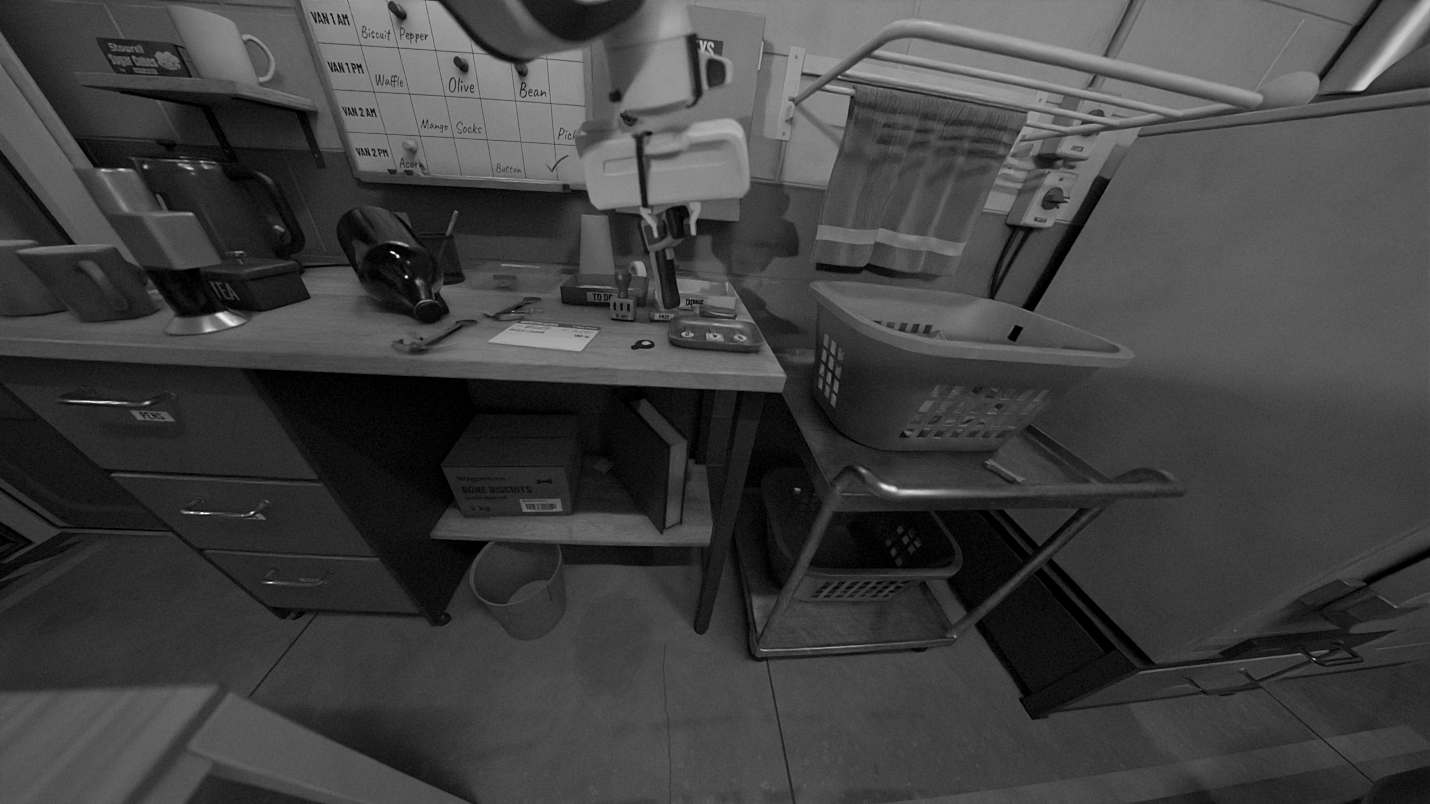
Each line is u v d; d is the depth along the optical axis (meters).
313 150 0.685
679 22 0.281
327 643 0.835
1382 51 0.596
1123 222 0.697
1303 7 0.617
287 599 0.784
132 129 0.646
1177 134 0.612
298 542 0.661
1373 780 0.715
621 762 0.708
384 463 0.697
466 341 0.473
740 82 0.613
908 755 0.745
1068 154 0.712
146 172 0.515
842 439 0.630
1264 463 0.503
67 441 0.502
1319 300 0.459
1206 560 0.558
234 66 0.535
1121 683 0.691
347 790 0.338
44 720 0.205
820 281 0.712
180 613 0.846
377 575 0.734
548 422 0.974
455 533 0.856
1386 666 0.904
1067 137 0.693
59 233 0.548
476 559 0.836
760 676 0.871
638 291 0.643
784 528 1.112
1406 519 0.388
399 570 0.743
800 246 0.853
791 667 0.894
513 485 0.856
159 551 0.978
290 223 0.635
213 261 0.411
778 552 0.795
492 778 0.666
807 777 0.707
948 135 0.624
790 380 0.819
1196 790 0.700
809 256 0.867
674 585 1.073
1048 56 0.366
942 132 0.623
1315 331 0.462
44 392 0.450
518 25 0.239
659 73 0.297
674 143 0.353
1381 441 0.408
